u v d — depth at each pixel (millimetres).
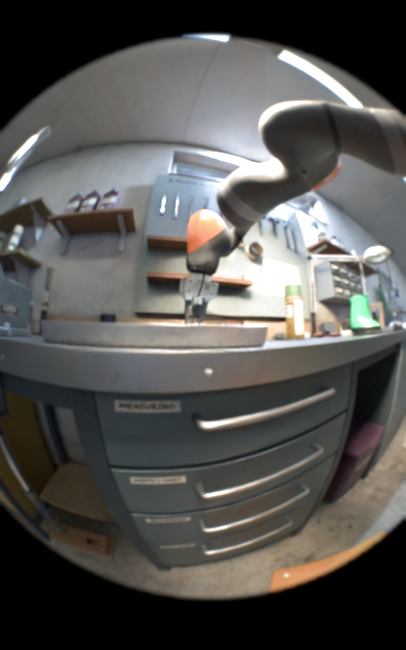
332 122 81
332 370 302
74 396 170
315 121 97
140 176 869
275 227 1064
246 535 195
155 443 195
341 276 1058
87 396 176
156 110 599
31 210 493
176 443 203
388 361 525
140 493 170
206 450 213
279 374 224
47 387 161
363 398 635
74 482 388
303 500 254
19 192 531
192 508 186
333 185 1241
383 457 453
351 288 1176
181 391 185
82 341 190
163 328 217
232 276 915
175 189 887
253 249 979
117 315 763
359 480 404
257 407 243
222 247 506
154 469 191
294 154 182
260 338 251
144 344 211
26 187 558
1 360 110
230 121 760
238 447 227
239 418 196
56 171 663
